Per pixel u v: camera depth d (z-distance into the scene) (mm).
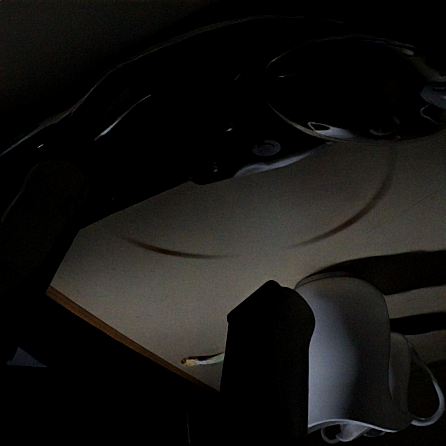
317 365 227
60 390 1642
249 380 77
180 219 197
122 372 1631
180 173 139
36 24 102
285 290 89
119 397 1584
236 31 99
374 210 200
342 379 220
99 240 209
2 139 140
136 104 119
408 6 103
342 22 97
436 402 692
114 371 1639
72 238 73
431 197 192
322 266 252
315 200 190
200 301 289
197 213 194
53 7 98
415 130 102
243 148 128
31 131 120
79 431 1544
